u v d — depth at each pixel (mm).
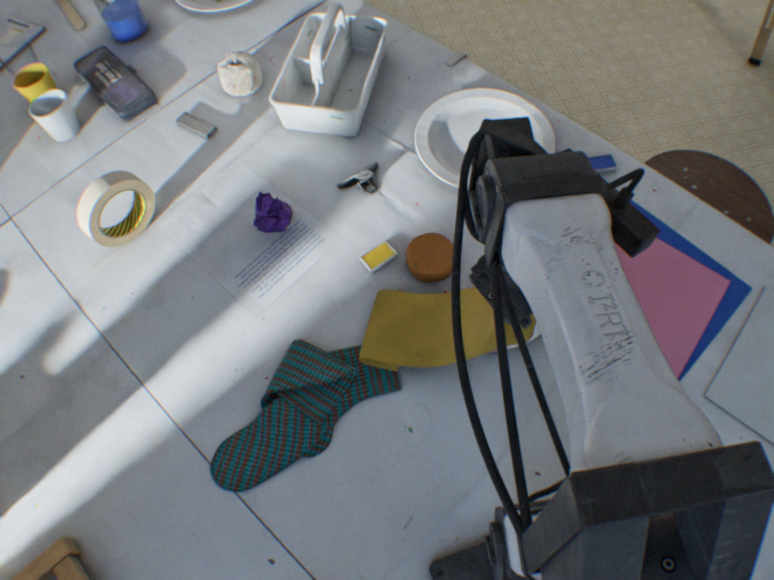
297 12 1119
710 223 843
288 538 654
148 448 710
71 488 687
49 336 791
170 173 928
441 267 791
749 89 1984
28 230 884
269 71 1036
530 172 381
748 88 1987
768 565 613
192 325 792
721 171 1224
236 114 986
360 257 824
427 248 807
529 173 380
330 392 729
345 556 643
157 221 881
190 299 812
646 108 1944
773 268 802
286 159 930
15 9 1194
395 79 1012
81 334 791
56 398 746
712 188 1202
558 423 708
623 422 259
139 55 1080
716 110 1934
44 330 796
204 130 957
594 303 305
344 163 921
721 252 818
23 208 913
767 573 609
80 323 799
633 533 233
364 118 968
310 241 851
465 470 685
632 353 283
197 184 913
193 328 789
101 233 805
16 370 767
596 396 271
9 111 1026
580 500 233
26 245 870
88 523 666
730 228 838
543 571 312
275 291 813
